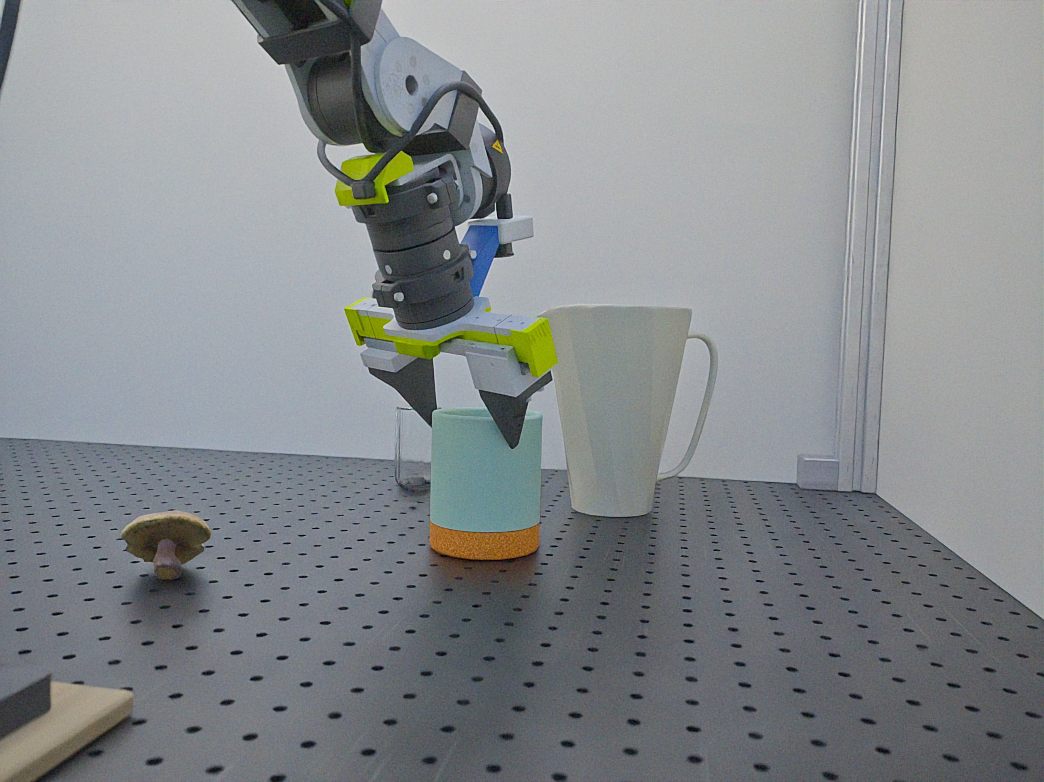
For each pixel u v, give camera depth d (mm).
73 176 1096
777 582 548
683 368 957
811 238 922
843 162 911
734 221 937
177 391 1086
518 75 974
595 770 303
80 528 643
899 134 850
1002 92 580
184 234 1070
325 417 1047
